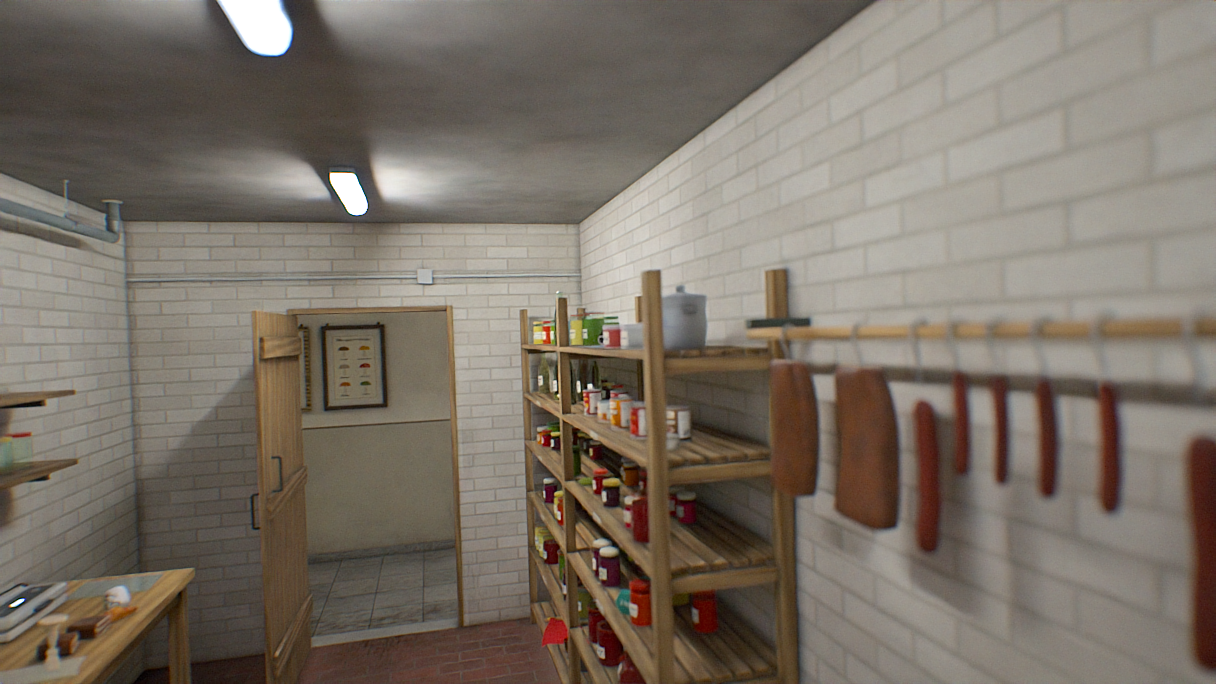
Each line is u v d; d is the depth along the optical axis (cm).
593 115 227.1
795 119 188.2
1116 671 104.9
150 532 391.7
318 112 214.9
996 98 122.6
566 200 370.4
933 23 136.8
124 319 382.5
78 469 326.4
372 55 173.3
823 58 174.2
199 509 397.9
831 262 174.1
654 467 184.9
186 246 395.3
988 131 124.6
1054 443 94.8
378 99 205.1
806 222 184.7
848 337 139.0
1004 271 122.3
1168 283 95.4
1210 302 90.4
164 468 393.3
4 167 266.2
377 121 225.7
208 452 398.9
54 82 183.7
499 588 441.6
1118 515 103.6
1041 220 114.6
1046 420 95.2
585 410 299.9
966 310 131.3
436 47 169.8
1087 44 105.6
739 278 225.3
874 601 162.2
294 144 248.6
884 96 152.0
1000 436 103.2
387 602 479.9
